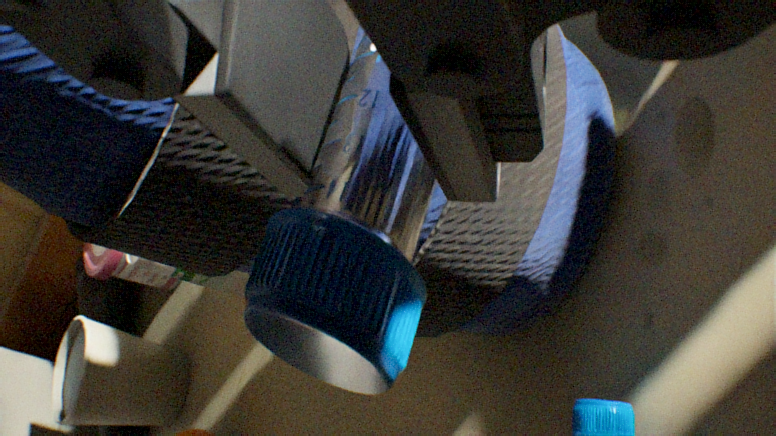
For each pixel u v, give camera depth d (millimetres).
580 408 271
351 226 90
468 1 57
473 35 61
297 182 106
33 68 178
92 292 627
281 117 94
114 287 632
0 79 175
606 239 306
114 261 552
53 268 687
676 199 286
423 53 65
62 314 721
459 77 64
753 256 260
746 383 253
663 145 295
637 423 279
